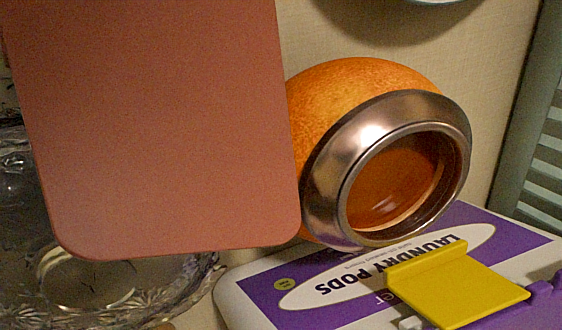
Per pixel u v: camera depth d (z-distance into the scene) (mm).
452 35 218
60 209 124
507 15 222
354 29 197
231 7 134
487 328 199
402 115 151
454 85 240
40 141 119
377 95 155
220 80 137
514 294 194
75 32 118
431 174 193
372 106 150
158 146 132
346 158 155
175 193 136
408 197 197
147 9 125
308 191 165
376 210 195
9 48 113
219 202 143
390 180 186
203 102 135
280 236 154
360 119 150
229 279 262
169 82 130
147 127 130
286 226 154
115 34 122
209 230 143
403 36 208
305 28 188
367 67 160
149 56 127
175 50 130
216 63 135
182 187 137
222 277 267
